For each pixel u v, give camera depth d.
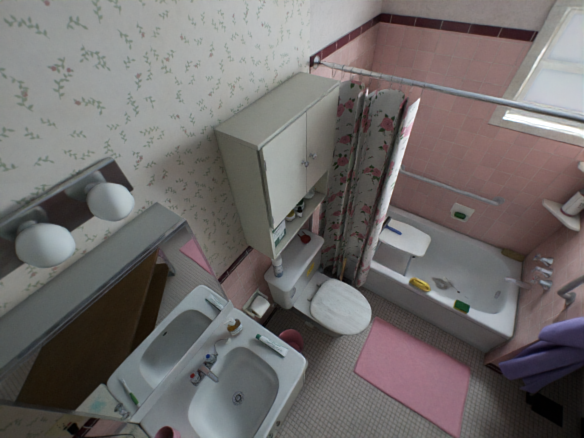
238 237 1.362
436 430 1.813
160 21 0.655
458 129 1.878
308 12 1.108
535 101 1.647
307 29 1.148
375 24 1.685
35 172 0.570
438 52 1.659
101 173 0.662
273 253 1.338
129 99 0.667
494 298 2.149
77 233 0.693
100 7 0.550
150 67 0.678
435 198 2.341
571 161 1.637
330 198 1.832
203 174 0.982
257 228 1.251
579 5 1.240
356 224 1.958
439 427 1.817
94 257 0.725
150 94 0.705
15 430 0.770
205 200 1.047
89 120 0.614
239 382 1.441
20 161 0.543
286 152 1.004
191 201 0.986
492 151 1.846
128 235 0.771
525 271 2.107
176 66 0.734
